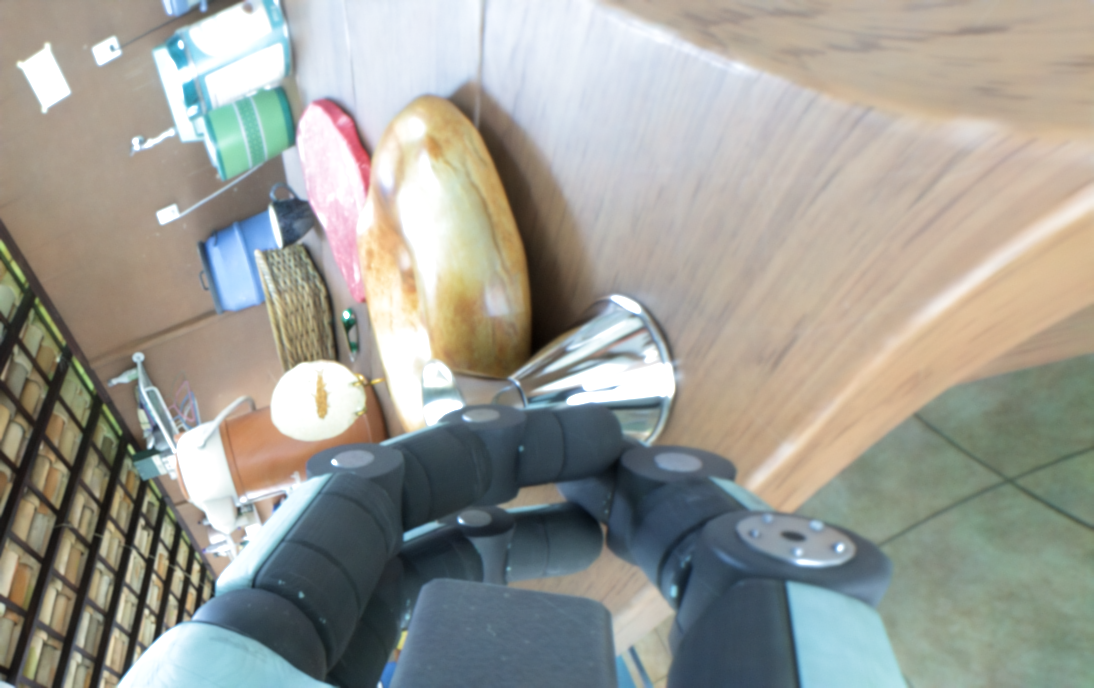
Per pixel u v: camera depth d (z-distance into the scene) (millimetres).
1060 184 69
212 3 2036
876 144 85
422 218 242
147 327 3498
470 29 205
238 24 501
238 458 693
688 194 130
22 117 2391
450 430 123
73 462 3908
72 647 3778
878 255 89
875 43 90
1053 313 85
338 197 467
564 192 186
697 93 116
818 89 91
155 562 5133
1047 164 70
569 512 133
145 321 3457
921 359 94
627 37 130
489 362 237
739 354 130
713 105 113
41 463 3613
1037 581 497
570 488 136
